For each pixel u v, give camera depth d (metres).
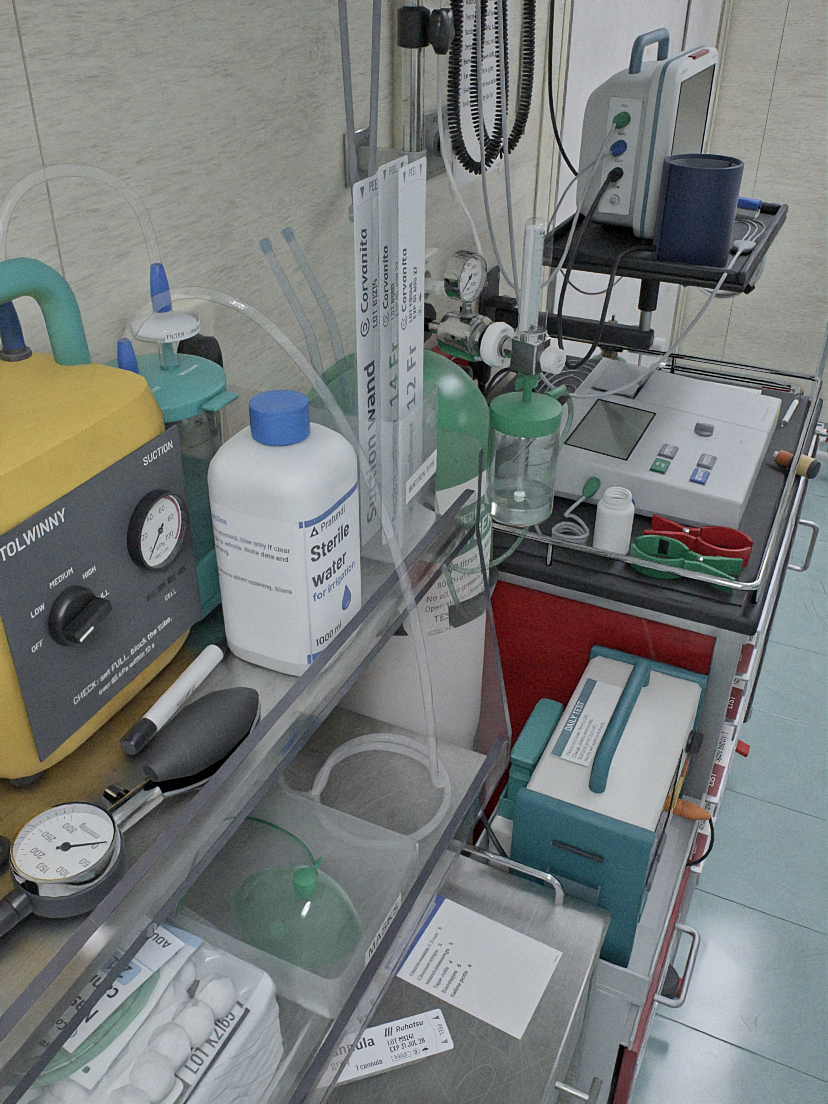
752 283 1.701
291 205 1.070
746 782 2.170
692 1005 1.721
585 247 1.443
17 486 0.562
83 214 0.796
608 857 1.053
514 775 1.193
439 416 1.021
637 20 2.144
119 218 0.835
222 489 0.681
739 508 1.306
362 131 1.162
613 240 1.476
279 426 0.668
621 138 1.382
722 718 1.289
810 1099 1.585
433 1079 0.883
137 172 0.841
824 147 3.147
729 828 2.059
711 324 3.574
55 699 0.627
